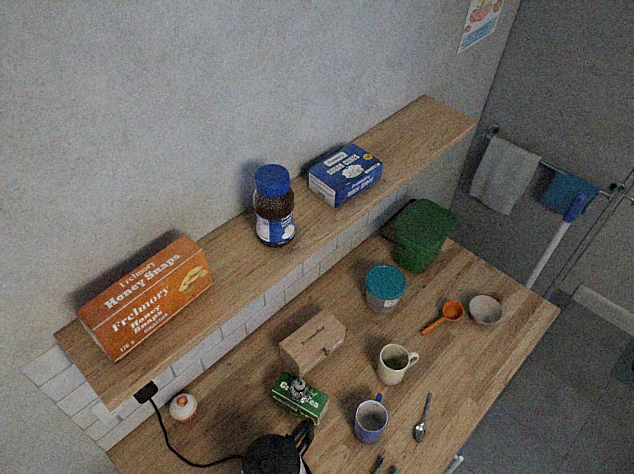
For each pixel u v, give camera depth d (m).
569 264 1.877
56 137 0.623
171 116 0.739
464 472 1.975
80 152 0.659
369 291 1.363
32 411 0.879
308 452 1.150
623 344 2.399
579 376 2.276
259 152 0.946
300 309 1.421
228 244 0.948
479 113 1.773
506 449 2.041
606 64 1.403
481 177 1.857
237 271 0.903
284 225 0.906
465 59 1.419
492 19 1.395
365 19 0.962
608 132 1.501
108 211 0.751
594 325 2.468
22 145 0.597
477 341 1.365
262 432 1.179
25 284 0.714
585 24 1.386
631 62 1.356
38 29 0.539
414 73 1.236
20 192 0.628
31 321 0.761
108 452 1.140
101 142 0.675
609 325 2.470
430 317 1.415
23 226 0.659
